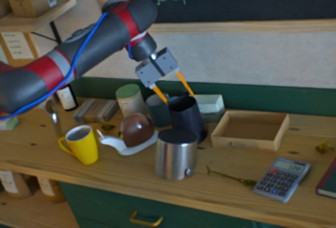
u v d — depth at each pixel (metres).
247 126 1.598
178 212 1.461
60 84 1.191
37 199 2.258
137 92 1.773
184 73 1.741
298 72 1.514
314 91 1.504
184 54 1.692
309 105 1.542
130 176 1.538
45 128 1.933
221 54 1.616
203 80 1.717
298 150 1.438
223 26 1.522
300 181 1.316
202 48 1.640
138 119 1.628
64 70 1.195
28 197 2.288
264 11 1.437
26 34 2.022
